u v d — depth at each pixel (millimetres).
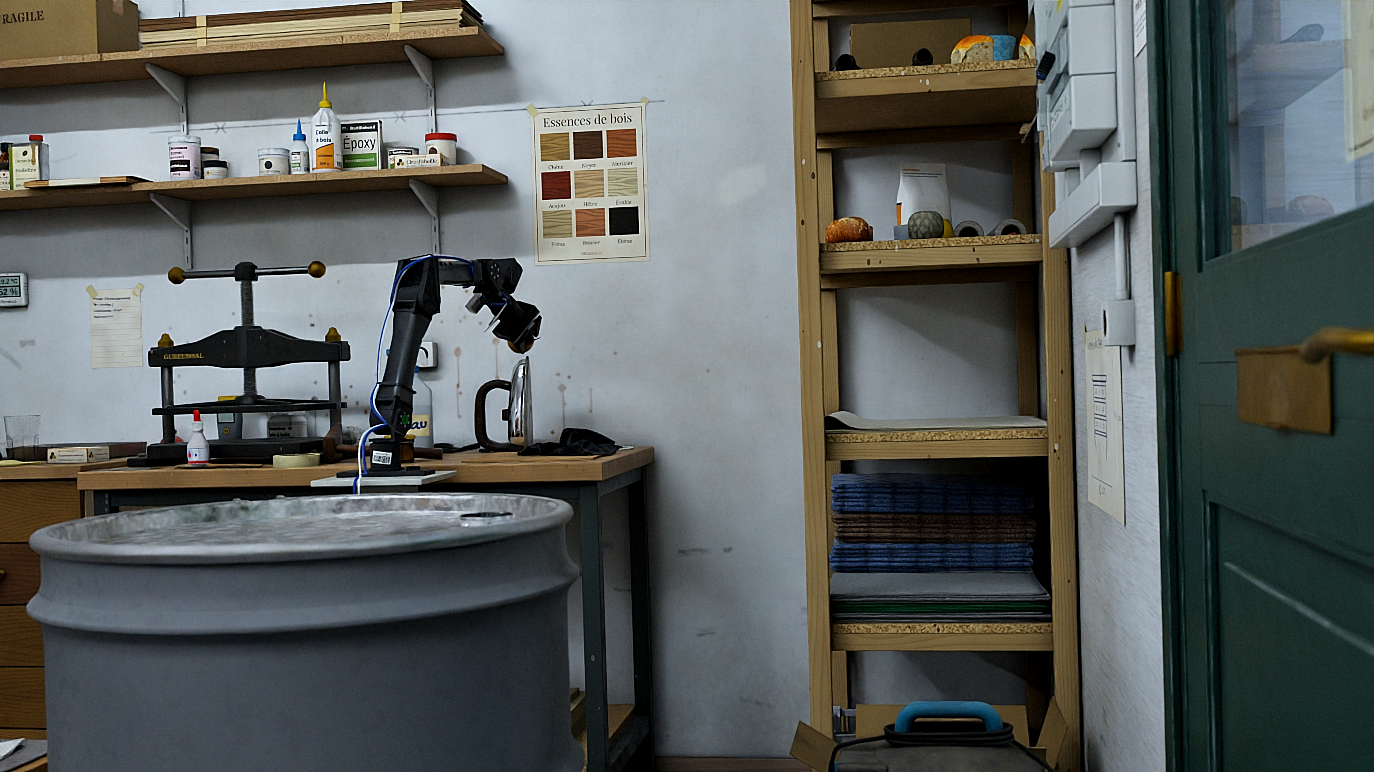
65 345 3730
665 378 3478
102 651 1416
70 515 3185
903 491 3018
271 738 1380
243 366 3273
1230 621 1431
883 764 2035
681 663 3483
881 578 2904
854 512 3049
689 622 3478
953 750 2023
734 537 3457
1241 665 1388
